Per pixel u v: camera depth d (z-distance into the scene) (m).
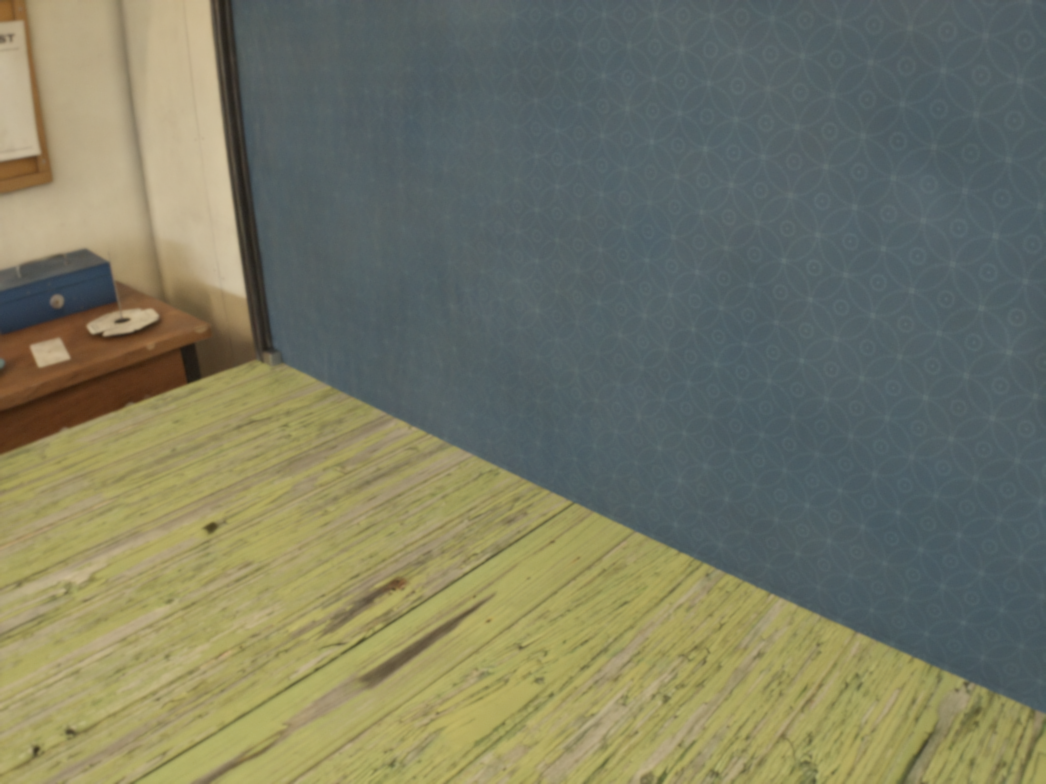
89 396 1.301
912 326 0.472
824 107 0.462
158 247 1.884
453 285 0.756
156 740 0.483
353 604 0.615
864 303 0.489
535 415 0.739
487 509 0.735
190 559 0.663
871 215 0.467
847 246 0.484
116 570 0.646
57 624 0.579
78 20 1.575
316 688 0.533
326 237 0.876
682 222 0.562
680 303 0.588
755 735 0.491
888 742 0.477
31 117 1.550
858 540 0.549
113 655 0.553
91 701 0.509
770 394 0.561
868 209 0.467
